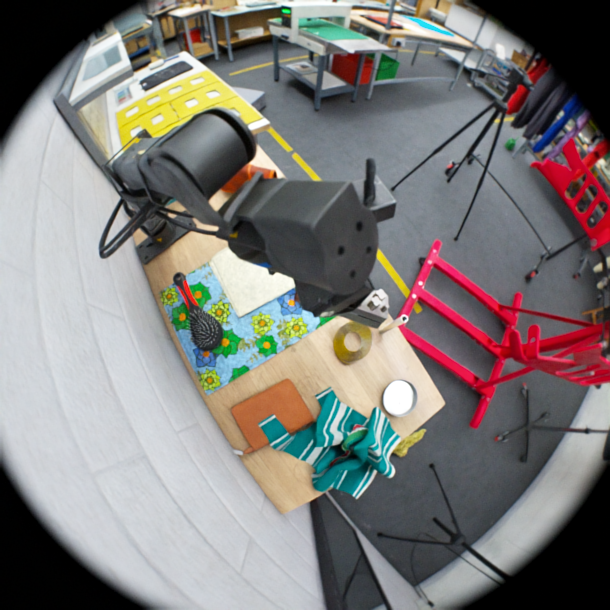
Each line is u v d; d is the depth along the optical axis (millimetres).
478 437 1370
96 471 161
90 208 430
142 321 482
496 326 1586
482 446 1351
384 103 2213
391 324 541
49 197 265
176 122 810
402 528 1195
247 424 530
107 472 174
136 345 404
